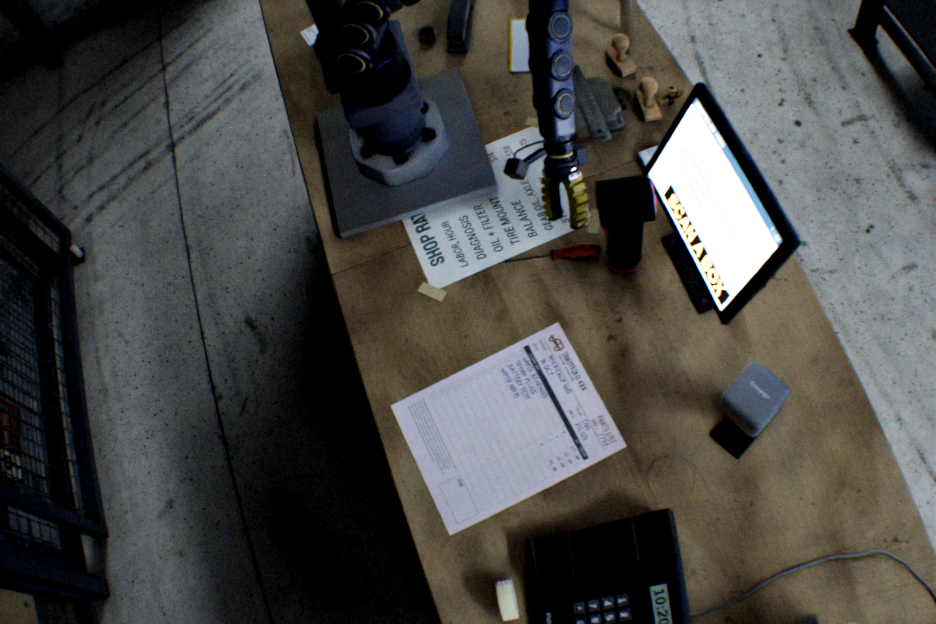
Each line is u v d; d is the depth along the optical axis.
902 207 2.235
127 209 2.668
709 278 1.085
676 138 1.099
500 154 1.368
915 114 2.360
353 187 1.365
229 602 2.066
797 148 2.370
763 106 2.449
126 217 2.654
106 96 2.933
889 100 2.396
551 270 1.267
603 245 1.271
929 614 0.957
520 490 1.136
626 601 0.997
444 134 1.335
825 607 0.996
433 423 1.195
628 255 1.196
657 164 1.152
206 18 3.011
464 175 1.341
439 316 1.264
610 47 1.432
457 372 1.223
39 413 2.040
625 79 1.397
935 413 1.973
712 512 1.081
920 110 2.364
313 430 2.237
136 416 2.337
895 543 1.011
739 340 1.175
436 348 1.243
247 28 2.938
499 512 1.128
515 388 1.199
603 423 1.157
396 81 1.184
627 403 1.164
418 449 1.183
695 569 1.052
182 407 2.326
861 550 1.018
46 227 2.710
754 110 2.448
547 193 1.227
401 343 1.255
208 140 2.729
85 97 2.958
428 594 2.009
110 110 2.894
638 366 1.184
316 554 2.092
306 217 2.526
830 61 2.489
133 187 2.704
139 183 2.707
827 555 1.025
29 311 2.399
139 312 2.486
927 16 2.275
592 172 1.328
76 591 1.959
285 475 2.195
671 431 1.137
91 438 2.284
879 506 1.038
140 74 2.946
